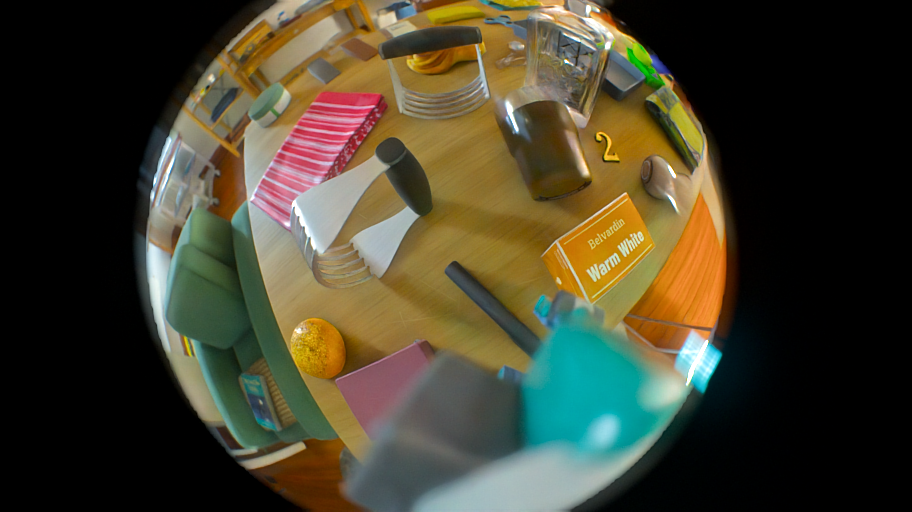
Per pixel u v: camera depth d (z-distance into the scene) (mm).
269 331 445
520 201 269
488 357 238
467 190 283
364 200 305
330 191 183
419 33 189
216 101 1101
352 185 182
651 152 248
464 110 312
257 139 405
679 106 211
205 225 440
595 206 251
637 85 256
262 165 373
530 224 261
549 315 104
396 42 196
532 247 256
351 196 179
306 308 286
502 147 289
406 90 307
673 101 215
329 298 283
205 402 467
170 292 317
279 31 824
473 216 275
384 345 259
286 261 308
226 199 1468
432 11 427
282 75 1476
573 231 191
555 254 207
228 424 407
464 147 297
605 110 277
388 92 349
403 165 189
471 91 304
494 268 258
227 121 1385
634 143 257
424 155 304
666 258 215
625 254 177
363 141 329
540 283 246
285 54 1293
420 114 323
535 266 251
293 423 553
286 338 282
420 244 278
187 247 361
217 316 481
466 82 326
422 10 1316
